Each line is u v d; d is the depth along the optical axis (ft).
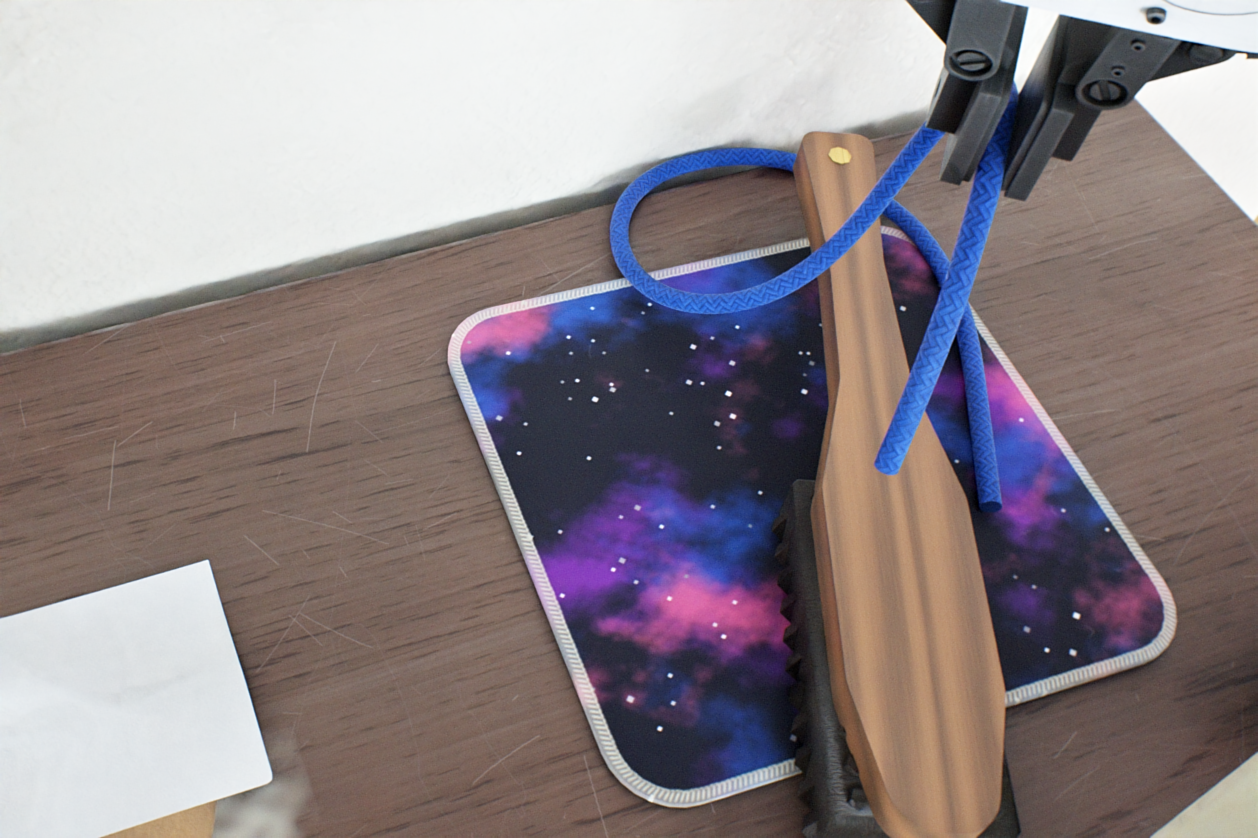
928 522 1.316
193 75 1.386
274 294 1.607
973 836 1.148
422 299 1.613
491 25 1.479
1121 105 1.020
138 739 1.256
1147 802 1.284
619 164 1.734
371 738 1.285
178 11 1.321
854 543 1.297
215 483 1.446
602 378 1.542
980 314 1.641
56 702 1.273
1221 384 1.593
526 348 1.563
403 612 1.366
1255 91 2.156
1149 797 1.287
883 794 1.160
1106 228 1.738
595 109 1.639
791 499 1.394
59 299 1.560
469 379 1.533
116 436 1.476
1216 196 1.783
